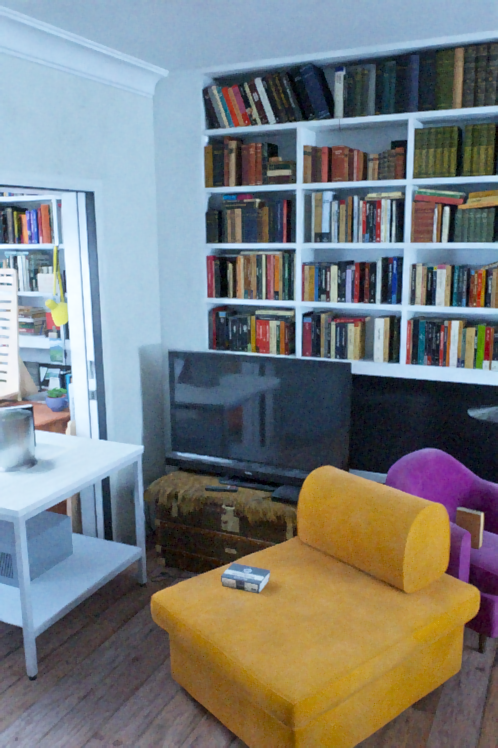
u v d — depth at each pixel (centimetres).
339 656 223.8
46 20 285.4
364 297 356.7
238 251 406.6
